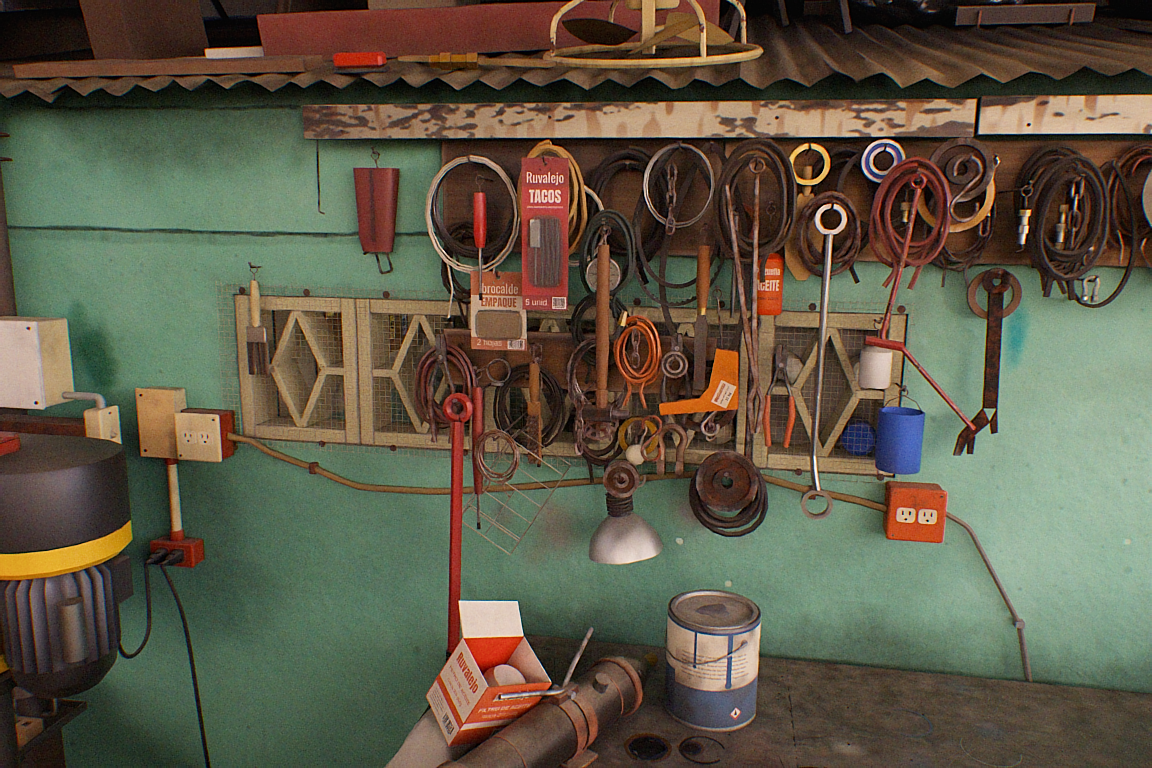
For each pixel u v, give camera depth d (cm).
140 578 199.0
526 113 156.9
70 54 242.4
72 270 187.8
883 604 170.2
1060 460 159.7
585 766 136.5
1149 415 155.6
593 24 168.6
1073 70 134.2
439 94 167.2
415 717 193.1
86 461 139.8
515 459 151.5
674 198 149.3
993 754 141.6
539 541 180.3
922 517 160.1
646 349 165.4
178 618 199.2
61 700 192.7
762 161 141.7
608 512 164.0
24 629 141.1
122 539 147.0
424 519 184.0
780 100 156.8
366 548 187.6
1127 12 246.6
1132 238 144.7
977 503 163.6
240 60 169.8
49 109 181.9
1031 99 142.4
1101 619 163.5
